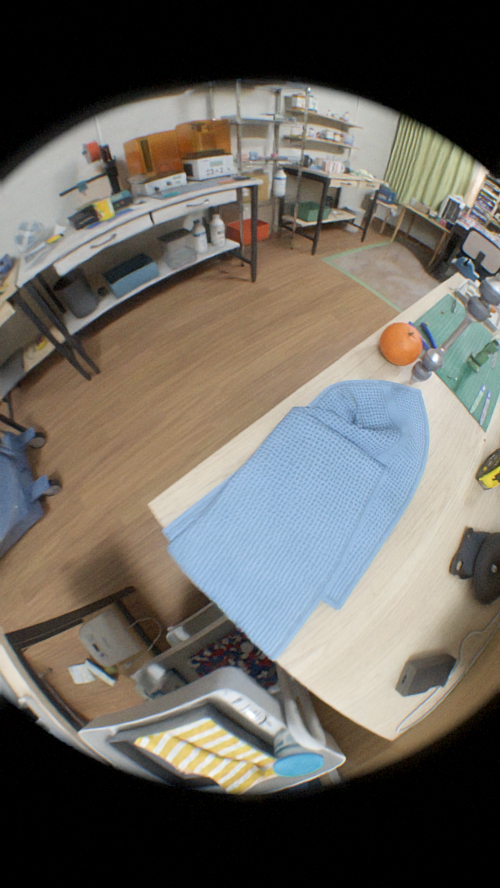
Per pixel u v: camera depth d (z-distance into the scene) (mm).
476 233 911
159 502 288
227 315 1367
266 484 284
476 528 262
